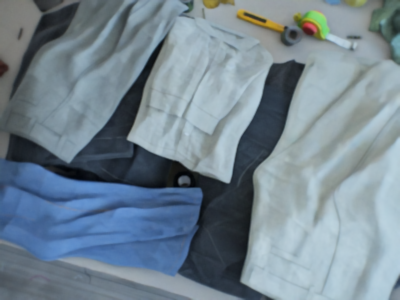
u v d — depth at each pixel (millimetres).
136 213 1548
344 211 1444
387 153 1473
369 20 1856
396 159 1487
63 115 1522
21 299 2378
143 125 1523
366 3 1879
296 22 1855
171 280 1571
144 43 1587
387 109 1522
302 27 1827
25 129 1509
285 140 1541
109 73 1574
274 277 1438
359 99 1556
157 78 1554
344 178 1478
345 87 1572
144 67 1606
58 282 2401
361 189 1467
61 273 2414
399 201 1462
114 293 2384
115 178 1588
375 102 1539
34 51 1691
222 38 1726
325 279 1442
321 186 1481
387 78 1542
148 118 1522
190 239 1502
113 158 1573
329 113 1555
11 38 1839
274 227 1415
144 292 2385
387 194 1463
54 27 1698
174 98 1533
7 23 1858
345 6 1875
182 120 1532
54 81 1547
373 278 1438
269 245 1412
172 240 1533
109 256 1574
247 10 1871
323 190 1474
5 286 2396
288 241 1412
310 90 1582
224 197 1495
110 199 1563
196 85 1554
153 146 1527
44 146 1504
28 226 1590
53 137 1501
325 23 1802
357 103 1557
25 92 1544
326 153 1509
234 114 1554
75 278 2406
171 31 1613
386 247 1427
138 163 1555
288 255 1420
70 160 1522
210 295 1557
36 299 2377
